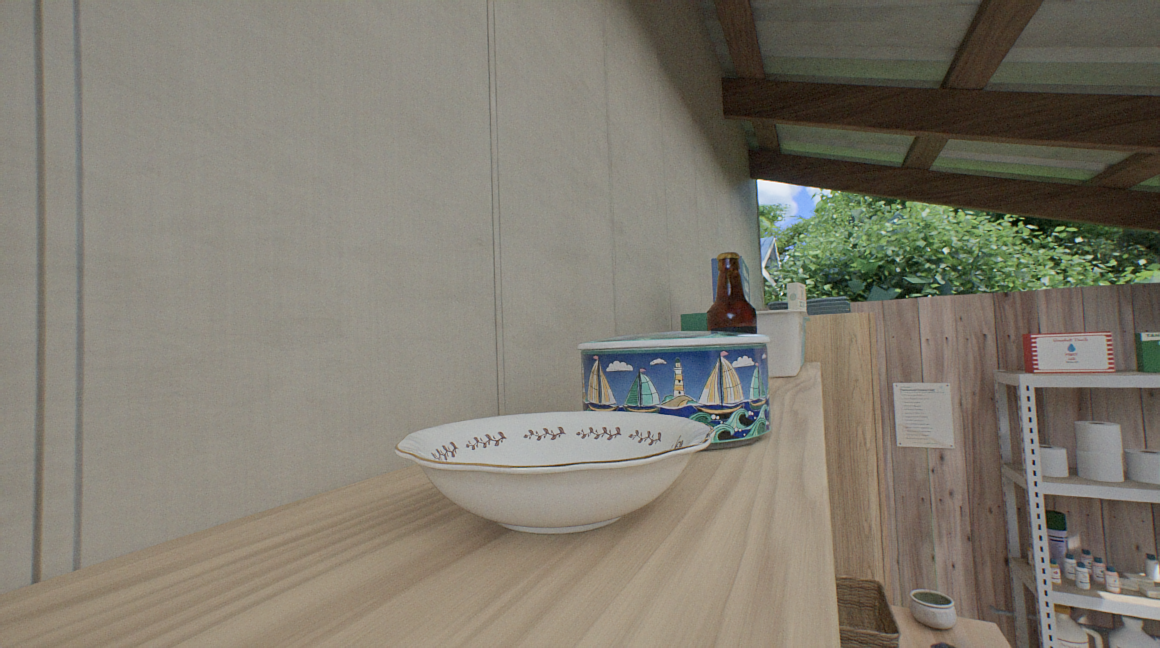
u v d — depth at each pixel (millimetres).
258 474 265
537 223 551
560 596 162
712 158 1575
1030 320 2138
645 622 145
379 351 344
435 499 275
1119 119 1381
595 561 188
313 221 303
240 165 265
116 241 217
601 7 762
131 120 224
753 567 177
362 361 330
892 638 1299
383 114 357
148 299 226
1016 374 1902
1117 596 1786
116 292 216
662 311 976
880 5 1354
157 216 231
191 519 236
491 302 466
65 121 205
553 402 563
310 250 300
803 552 188
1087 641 1877
